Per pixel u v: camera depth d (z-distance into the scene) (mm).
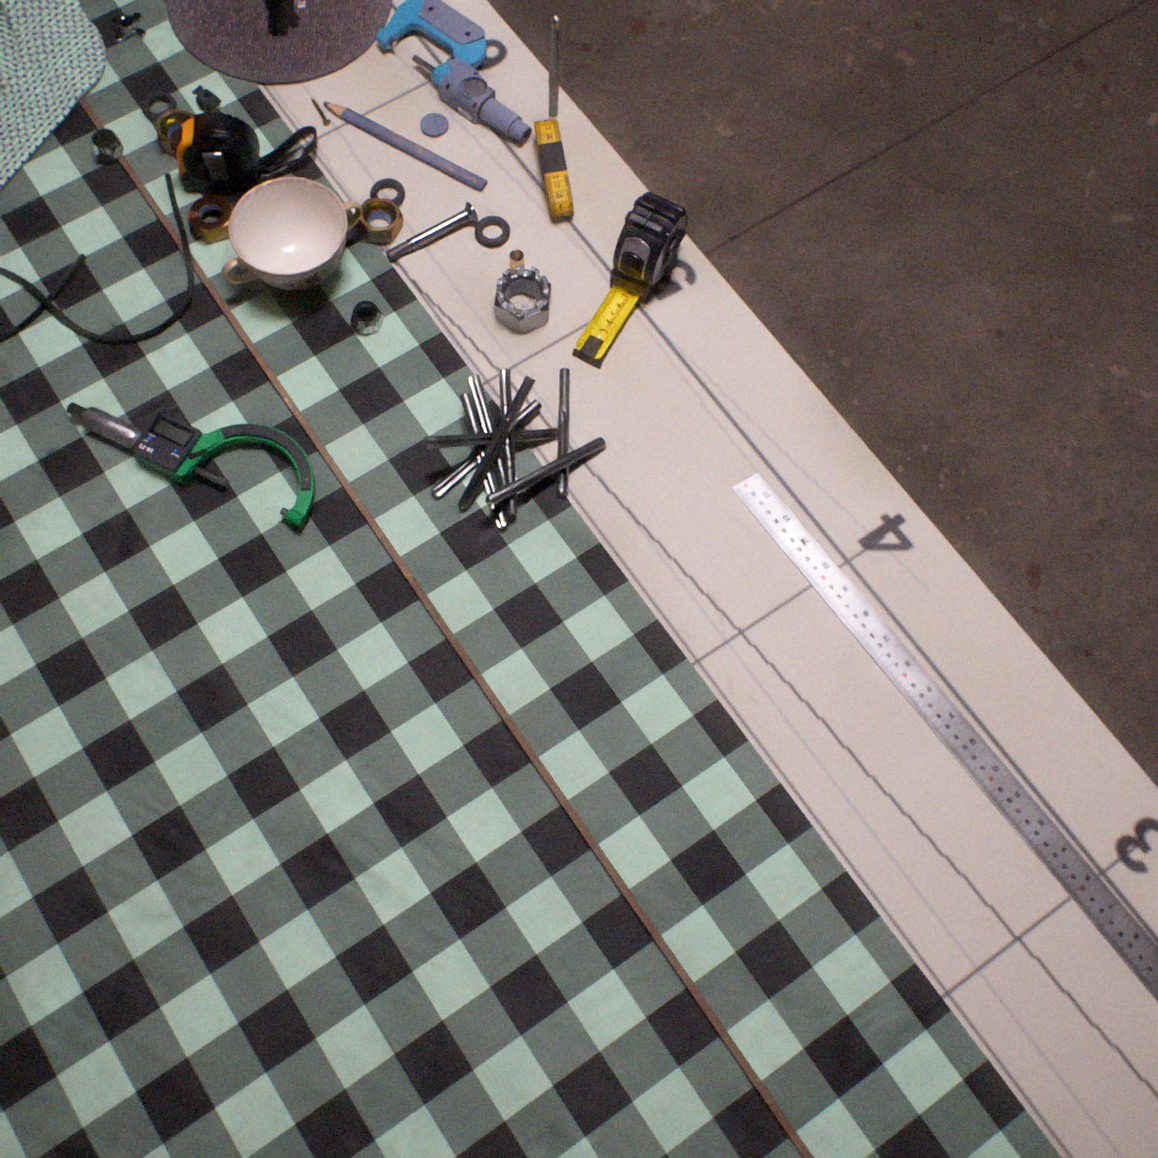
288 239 1132
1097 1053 915
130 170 1164
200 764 973
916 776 985
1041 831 971
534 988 919
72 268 1124
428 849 953
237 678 998
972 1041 913
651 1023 913
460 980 920
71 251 1137
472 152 1190
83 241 1141
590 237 1158
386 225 1158
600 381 1105
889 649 1021
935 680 1014
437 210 1165
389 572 1033
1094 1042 918
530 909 939
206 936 927
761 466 1079
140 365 1096
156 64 1215
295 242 1133
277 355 1103
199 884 940
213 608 1018
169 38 1226
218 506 1050
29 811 957
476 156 1188
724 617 1029
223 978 917
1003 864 962
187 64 1215
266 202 1108
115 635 1008
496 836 958
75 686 993
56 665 998
